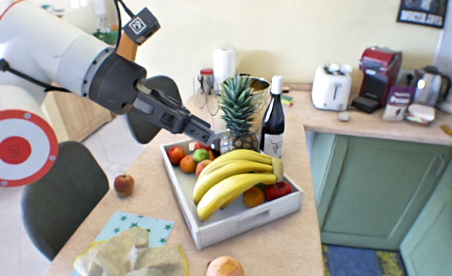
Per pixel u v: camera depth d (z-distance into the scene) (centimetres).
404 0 108.7
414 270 116.9
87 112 268.0
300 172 79.5
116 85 28.5
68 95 237.5
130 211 65.9
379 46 124.9
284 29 131.7
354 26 122.8
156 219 63.0
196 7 135.0
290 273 50.2
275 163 56.8
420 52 120.9
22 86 26.9
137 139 122.5
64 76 27.8
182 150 81.0
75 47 27.2
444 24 109.5
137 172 80.6
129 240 56.5
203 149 76.1
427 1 105.6
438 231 104.6
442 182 106.8
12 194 193.5
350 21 122.0
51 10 239.8
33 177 22.2
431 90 109.5
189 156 79.0
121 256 52.9
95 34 296.9
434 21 109.5
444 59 118.4
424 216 117.7
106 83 28.3
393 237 135.2
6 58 25.5
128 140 270.6
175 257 52.4
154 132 137.4
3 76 25.5
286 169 81.0
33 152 21.5
